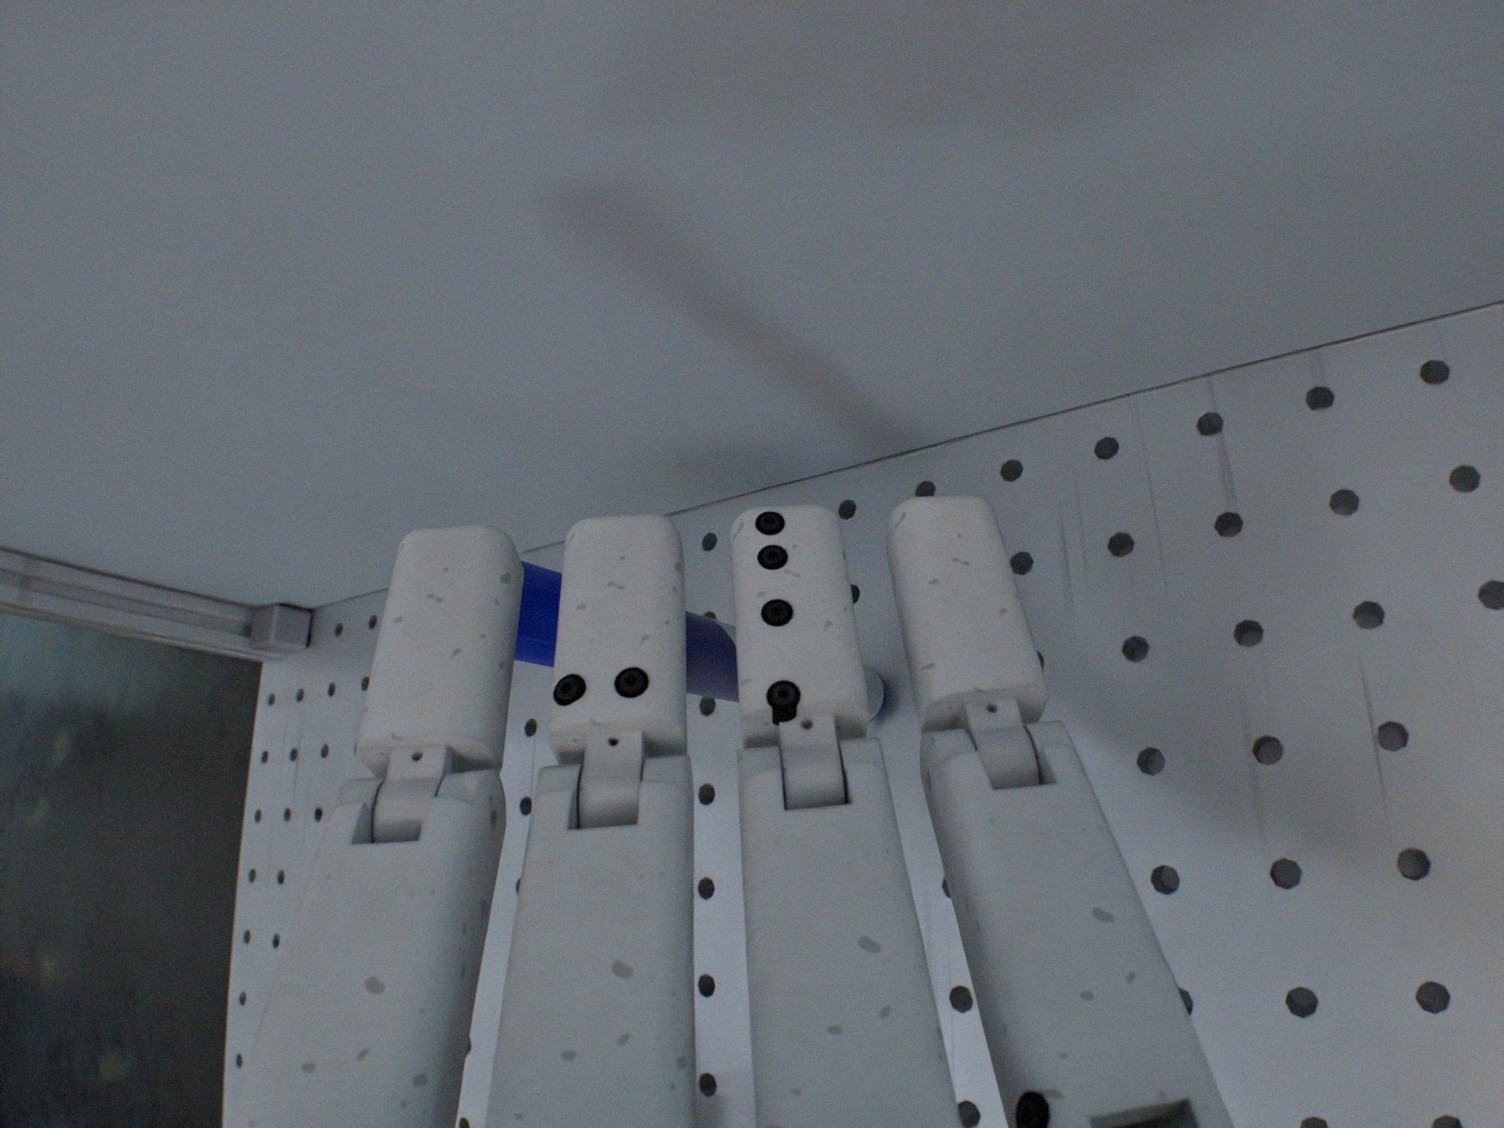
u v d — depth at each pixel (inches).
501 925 11.14
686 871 3.17
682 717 3.70
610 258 6.48
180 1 4.09
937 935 8.37
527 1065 2.48
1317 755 7.19
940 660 3.80
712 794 10.38
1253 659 7.64
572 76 4.88
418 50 4.61
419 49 4.60
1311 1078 6.55
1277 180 5.87
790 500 10.60
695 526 11.25
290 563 12.82
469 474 10.06
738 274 6.73
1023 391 8.69
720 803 9.98
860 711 3.73
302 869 13.59
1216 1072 6.90
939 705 3.77
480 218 5.98
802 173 5.73
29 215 5.42
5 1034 84.97
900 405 8.87
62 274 6.08
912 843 8.74
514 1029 2.58
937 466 9.72
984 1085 7.78
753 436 9.41
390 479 10.09
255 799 14.77
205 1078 61.31
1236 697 7.63
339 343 7.34
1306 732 7.28
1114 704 8.13
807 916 2.91
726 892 9.64
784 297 7.04
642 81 4.95
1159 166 5.75
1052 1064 2.52
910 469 9.88
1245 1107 6.72
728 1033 9.17
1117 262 6.75
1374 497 7.47
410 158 5.38
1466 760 6.62
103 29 4.15
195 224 5.75
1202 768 7.61
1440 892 6.47
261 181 5.44
